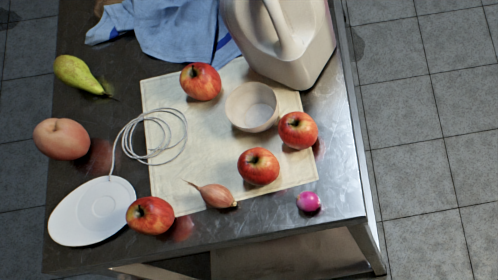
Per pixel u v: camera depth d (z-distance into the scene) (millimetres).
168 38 904
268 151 781
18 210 1649
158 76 886
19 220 1638
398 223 1627
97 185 813
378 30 1872
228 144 842
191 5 901
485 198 1653
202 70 814
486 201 1650
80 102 871
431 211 1639
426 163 1695
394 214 1637
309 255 1431
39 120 1757
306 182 819
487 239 1608
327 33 835
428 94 1782
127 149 837
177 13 898
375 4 1911
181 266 1585
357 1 1916
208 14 913
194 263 1588
